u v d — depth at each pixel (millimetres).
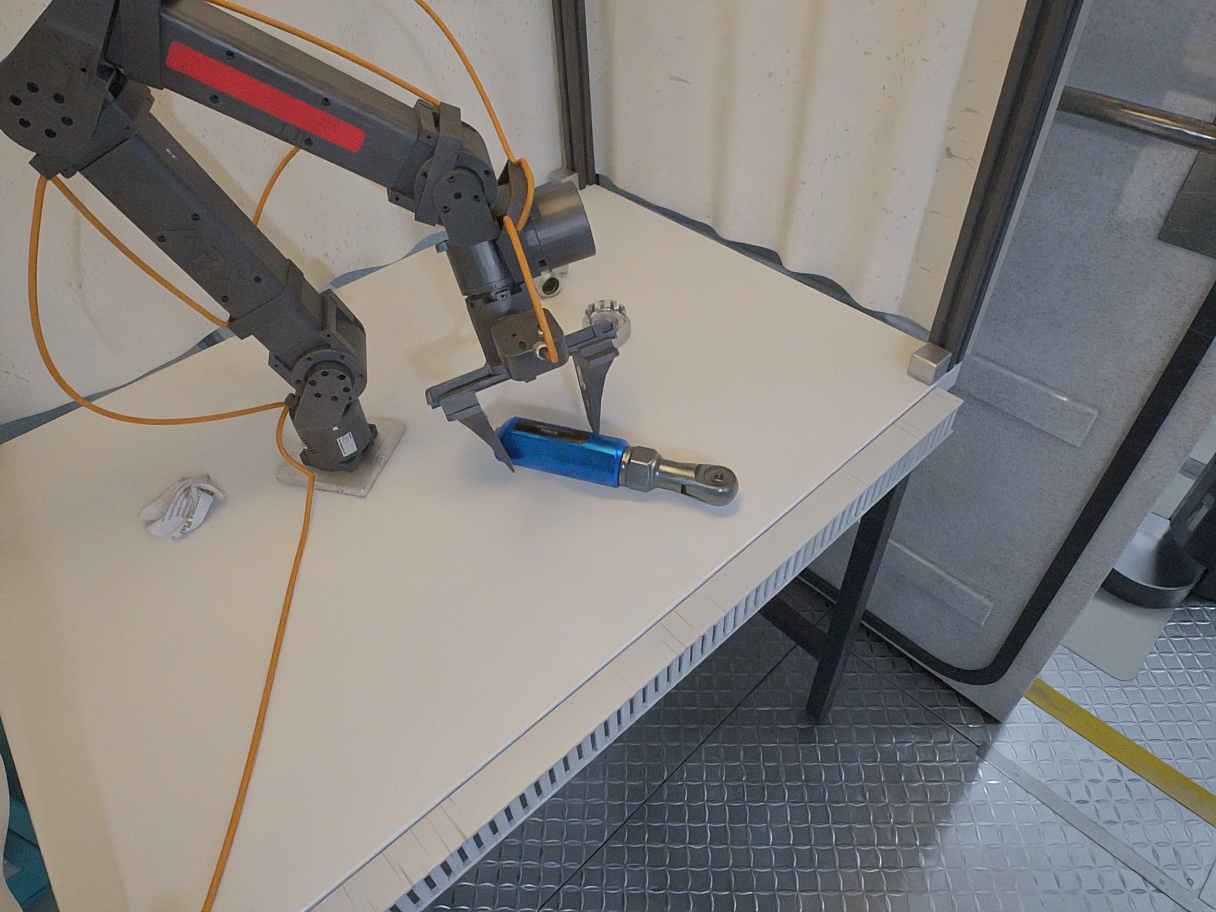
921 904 1108
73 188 708
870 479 673
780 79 810
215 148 781
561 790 1259
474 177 540
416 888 466
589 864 1175
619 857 1180
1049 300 859
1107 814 1179
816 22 736
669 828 1207
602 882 1156
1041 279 854
